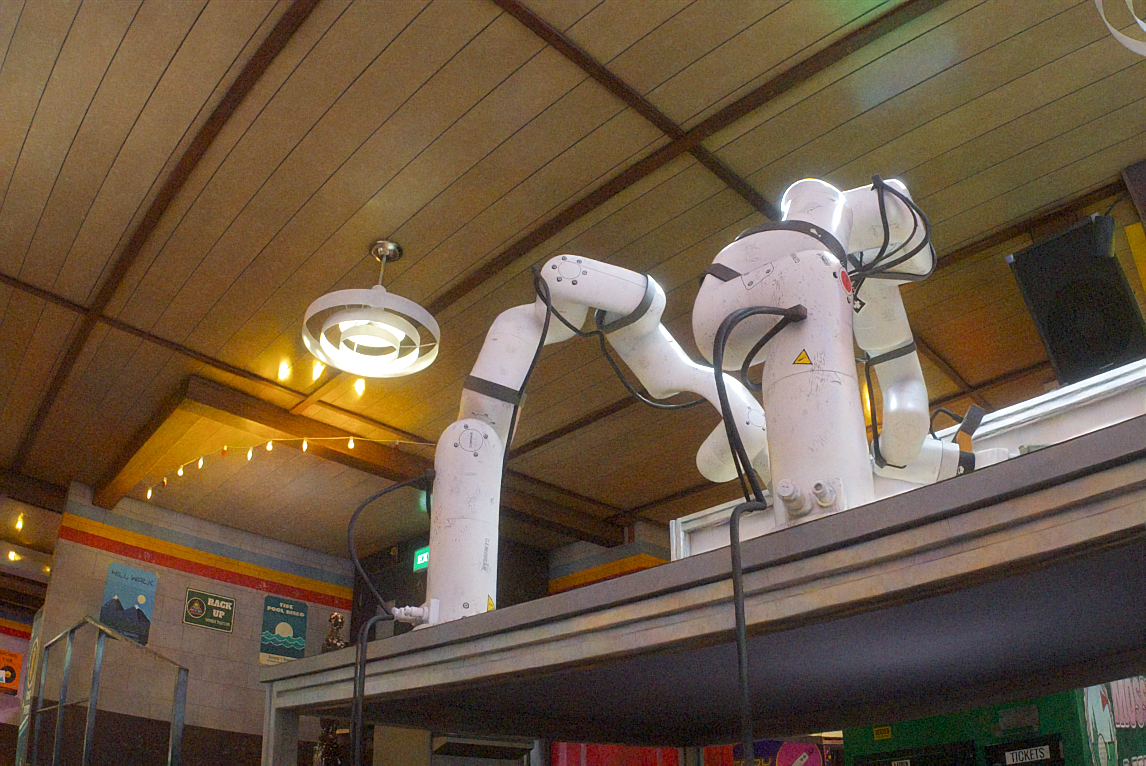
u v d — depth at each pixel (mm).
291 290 3550
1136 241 2918
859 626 953
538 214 3222
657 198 3175
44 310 3464
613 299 1228
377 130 2733
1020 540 559
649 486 5883
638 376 1304
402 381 4370
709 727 1986
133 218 2976
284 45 2336
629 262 3542
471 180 3015
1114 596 928
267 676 1261
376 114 2664
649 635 759
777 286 814
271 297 3584
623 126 2815
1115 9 2303
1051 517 559
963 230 3397
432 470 1114
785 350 782
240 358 4043
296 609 6660
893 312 1184
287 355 4052
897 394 1283
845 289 818
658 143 2901
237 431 4810
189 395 4100
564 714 1646
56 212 2860
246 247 3241
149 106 2463
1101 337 3102
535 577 6934
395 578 6733
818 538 662
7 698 8620
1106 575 822
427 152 2859
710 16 2394
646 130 2839
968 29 2428
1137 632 1211
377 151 2827
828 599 649
